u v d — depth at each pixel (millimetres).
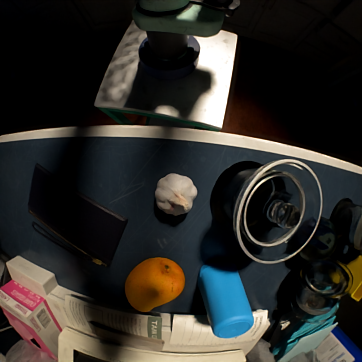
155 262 166
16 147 190
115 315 174
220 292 144
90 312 171
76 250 205
